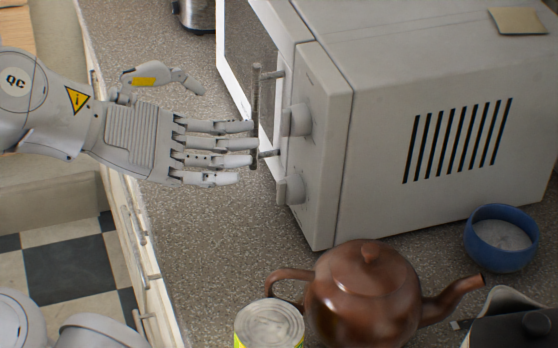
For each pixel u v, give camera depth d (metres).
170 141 0.840
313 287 0.927
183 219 1.133
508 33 1.014
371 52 0.973
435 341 0.995
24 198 2.294
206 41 1.481
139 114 0.822
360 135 0.964
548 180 1.147
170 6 1.569
